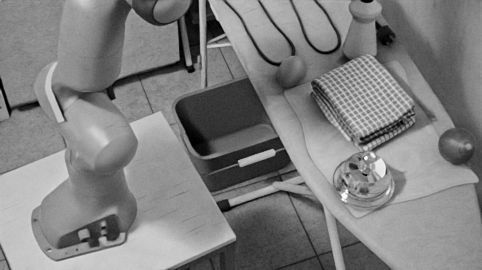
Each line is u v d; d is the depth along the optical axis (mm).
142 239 1910
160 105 3004
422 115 1887
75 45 1494
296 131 1861
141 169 2014
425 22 2264
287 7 2066
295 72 1885
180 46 3158
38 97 1694
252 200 2792
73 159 1696
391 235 1721
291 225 2741
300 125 1870
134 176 2003
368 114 1810
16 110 2986
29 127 2946
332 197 1769
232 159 2671
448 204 1762
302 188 2507
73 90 1627
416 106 1901
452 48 2165
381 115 1811
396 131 1839
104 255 1887
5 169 2849
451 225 1735
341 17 2050
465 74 2139
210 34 3192
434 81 2306
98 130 1600
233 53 3141
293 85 1899
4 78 2781
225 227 1930
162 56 2961
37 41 2709
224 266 2001
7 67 2749
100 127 1602
